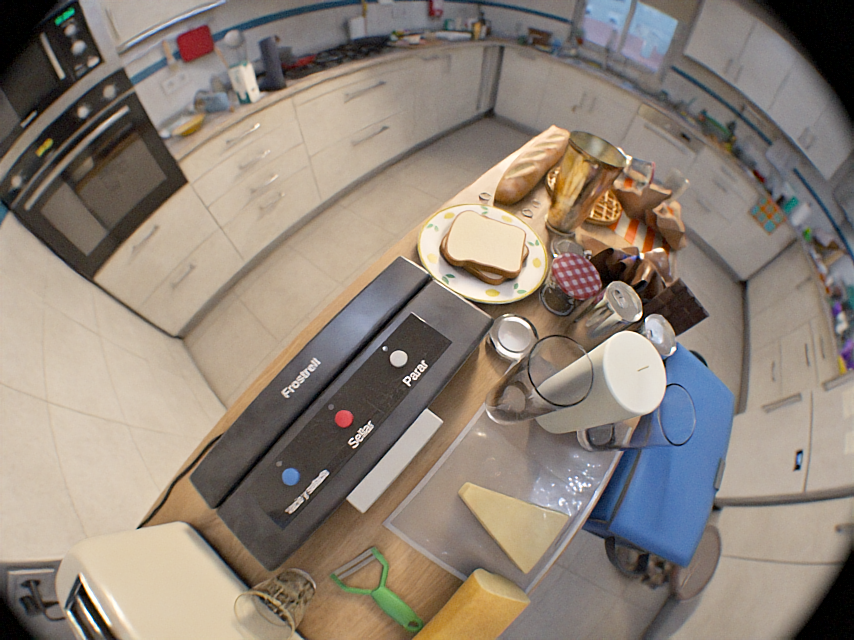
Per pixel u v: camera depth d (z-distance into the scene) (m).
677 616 0.523
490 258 0.375
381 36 1.109
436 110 1.747
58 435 0.234
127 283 0.844
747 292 1.458
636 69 1.312
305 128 1.135
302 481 0.235
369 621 0.217
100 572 0.081
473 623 0.171
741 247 1.316
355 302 0.308
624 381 0.179
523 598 0.187
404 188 1.817
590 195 0.336
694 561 0.505
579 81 1.449
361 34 1.177
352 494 0.236
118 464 0.354
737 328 1.384
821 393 0.384
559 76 1.521
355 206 1.744
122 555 0.116
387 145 1.673
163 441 0.575
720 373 1.240
